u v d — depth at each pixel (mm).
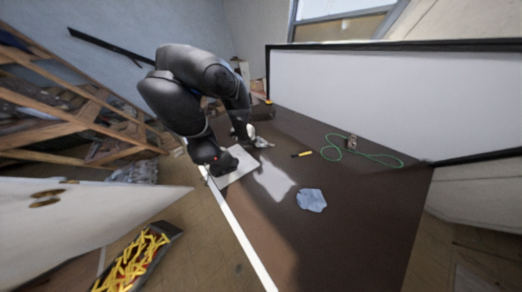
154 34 1496
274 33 1384
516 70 336
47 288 735
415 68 462
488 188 614
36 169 1492
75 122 830
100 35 1284
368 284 341
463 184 679
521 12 325
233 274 749
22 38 1035
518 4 321
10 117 880
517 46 305
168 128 277
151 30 1458
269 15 1284
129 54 1434
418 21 444
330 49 595
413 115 562
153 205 909
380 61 518
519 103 364
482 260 752
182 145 1736
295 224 459
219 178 618
